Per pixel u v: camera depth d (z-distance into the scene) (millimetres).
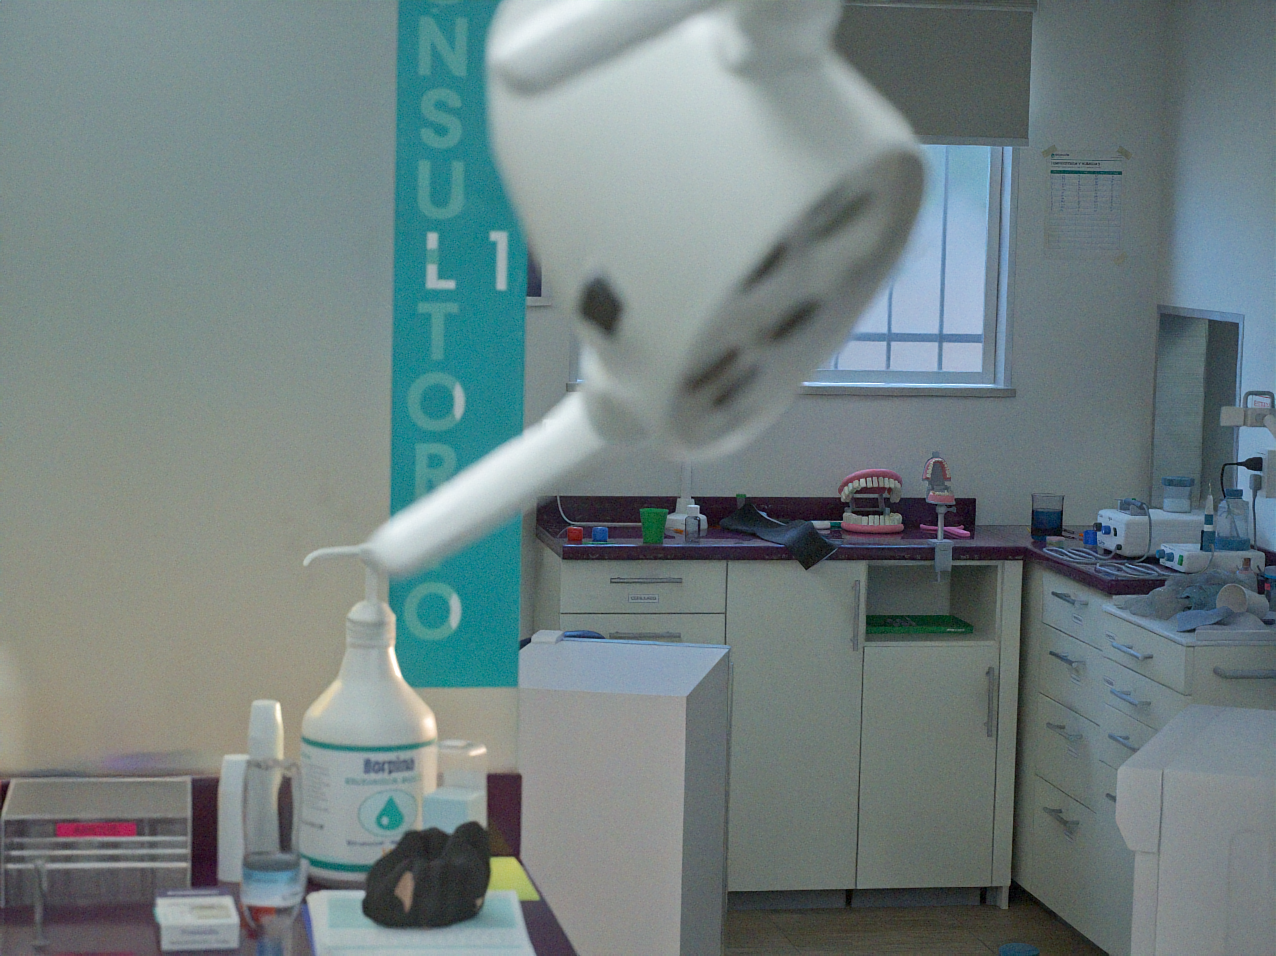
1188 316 7205
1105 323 7425
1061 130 7353
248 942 3041
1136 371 7452
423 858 3075
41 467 3347
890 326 7413
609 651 5475
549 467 1329
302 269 3376
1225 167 6978
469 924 3062
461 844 3072
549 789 5062
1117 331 7432
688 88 1102
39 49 3299
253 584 3403
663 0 991
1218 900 4367
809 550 6855
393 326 3400
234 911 3048
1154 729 6034
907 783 6994
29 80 3301
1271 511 6685
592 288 1152
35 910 3003
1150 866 4399
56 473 3350
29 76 3300
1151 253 7427
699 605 6860
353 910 3109
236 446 3383
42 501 3351
